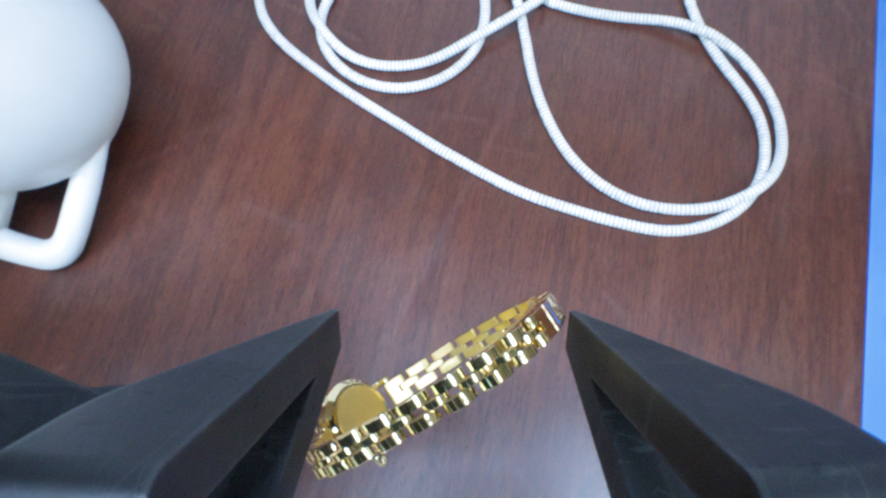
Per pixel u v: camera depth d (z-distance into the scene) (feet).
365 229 1.256
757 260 1.198
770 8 1.381
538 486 1.086
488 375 0.382
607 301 1.186
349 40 1.405
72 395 0.336
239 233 1.266
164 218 1.285
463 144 1.307
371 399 0.543
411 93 1.353
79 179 1.189
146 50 1.423
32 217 1.300
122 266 1.255
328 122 1.340
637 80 1.338
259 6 1.423
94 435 0.258
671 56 1.353
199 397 0.300
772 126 1.288
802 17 1.370
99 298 1.235
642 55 1.357
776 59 1.339
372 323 1.193
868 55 1.332
